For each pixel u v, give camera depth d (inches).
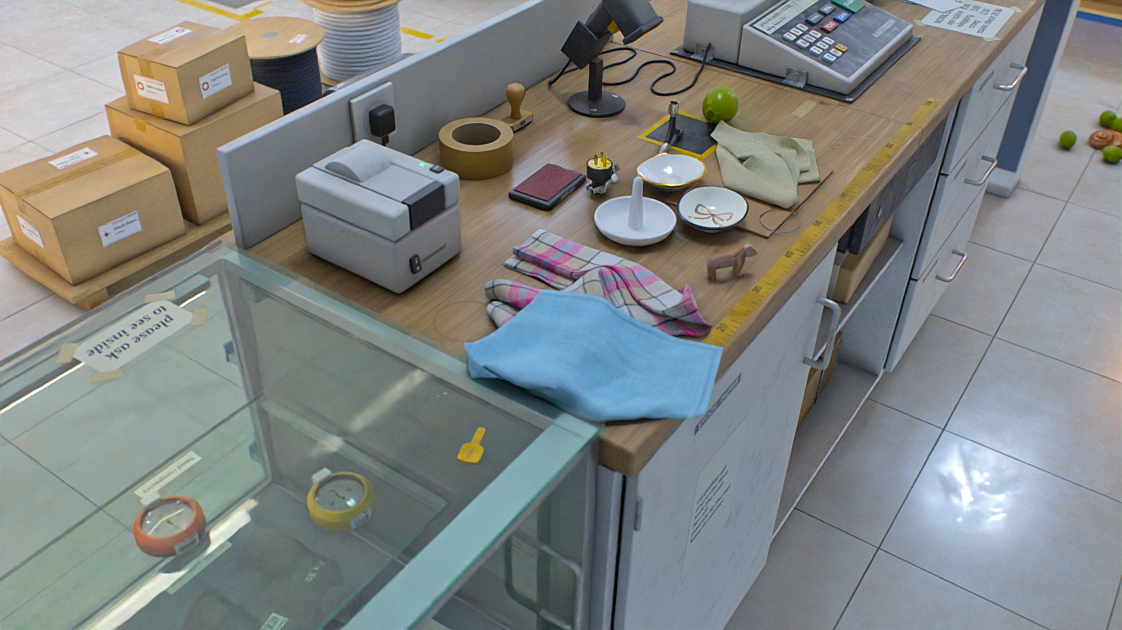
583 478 42.11
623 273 49.00
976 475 90.01
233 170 49.88
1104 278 115.82
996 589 79.88
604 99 67.30
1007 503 87.34
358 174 48.82
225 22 175.44
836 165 61.36
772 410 59.04
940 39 78.45
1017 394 99.07
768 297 50.05
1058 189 132.59
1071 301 112.02
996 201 129.72
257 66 126.83
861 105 68.38
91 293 105.75
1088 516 86.27
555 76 71.35
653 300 48.34
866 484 88.91
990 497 87.88
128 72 110.22
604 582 46.97
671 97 68.85
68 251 103.41
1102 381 100.88
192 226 115.57
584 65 65.67
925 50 76.56
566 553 45.75
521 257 51.93
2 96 149.88
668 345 46.68
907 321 90.83
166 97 109.26
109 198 104.65
